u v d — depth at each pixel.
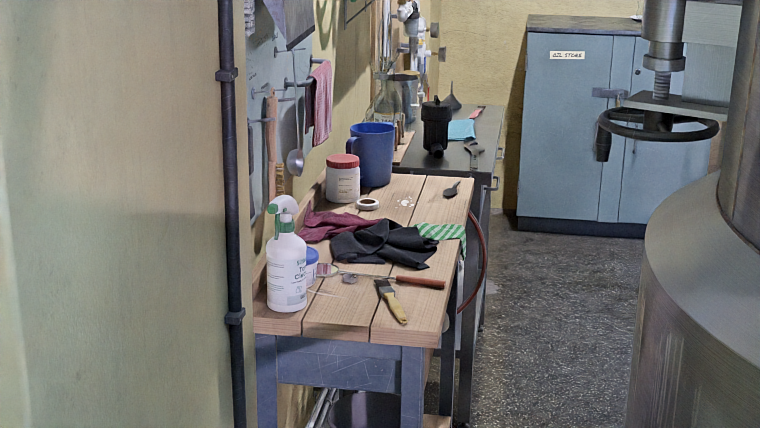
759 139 1.155
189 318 1.527
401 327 1.920
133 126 1.265
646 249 1.330
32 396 1.048
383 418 2.663
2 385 1.035
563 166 4.821
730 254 1.192
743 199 1.201
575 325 4.035
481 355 3.787
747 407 1.056
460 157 3.110
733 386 1.073
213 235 1.618
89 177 1.149
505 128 5.183
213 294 1.638
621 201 4.832
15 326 1.012
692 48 1.449
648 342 1.282
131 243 1.284
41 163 1.034
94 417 1.206
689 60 1.456
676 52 1.453
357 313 1.975
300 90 2.619
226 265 1.699
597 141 1.556
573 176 4.829
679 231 1.318
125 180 1.252
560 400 3.488
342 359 2.032
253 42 2.160
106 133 1.187
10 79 0.962
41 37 1.017
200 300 1.574
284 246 1.934
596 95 4.688
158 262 1.383
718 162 5.073
